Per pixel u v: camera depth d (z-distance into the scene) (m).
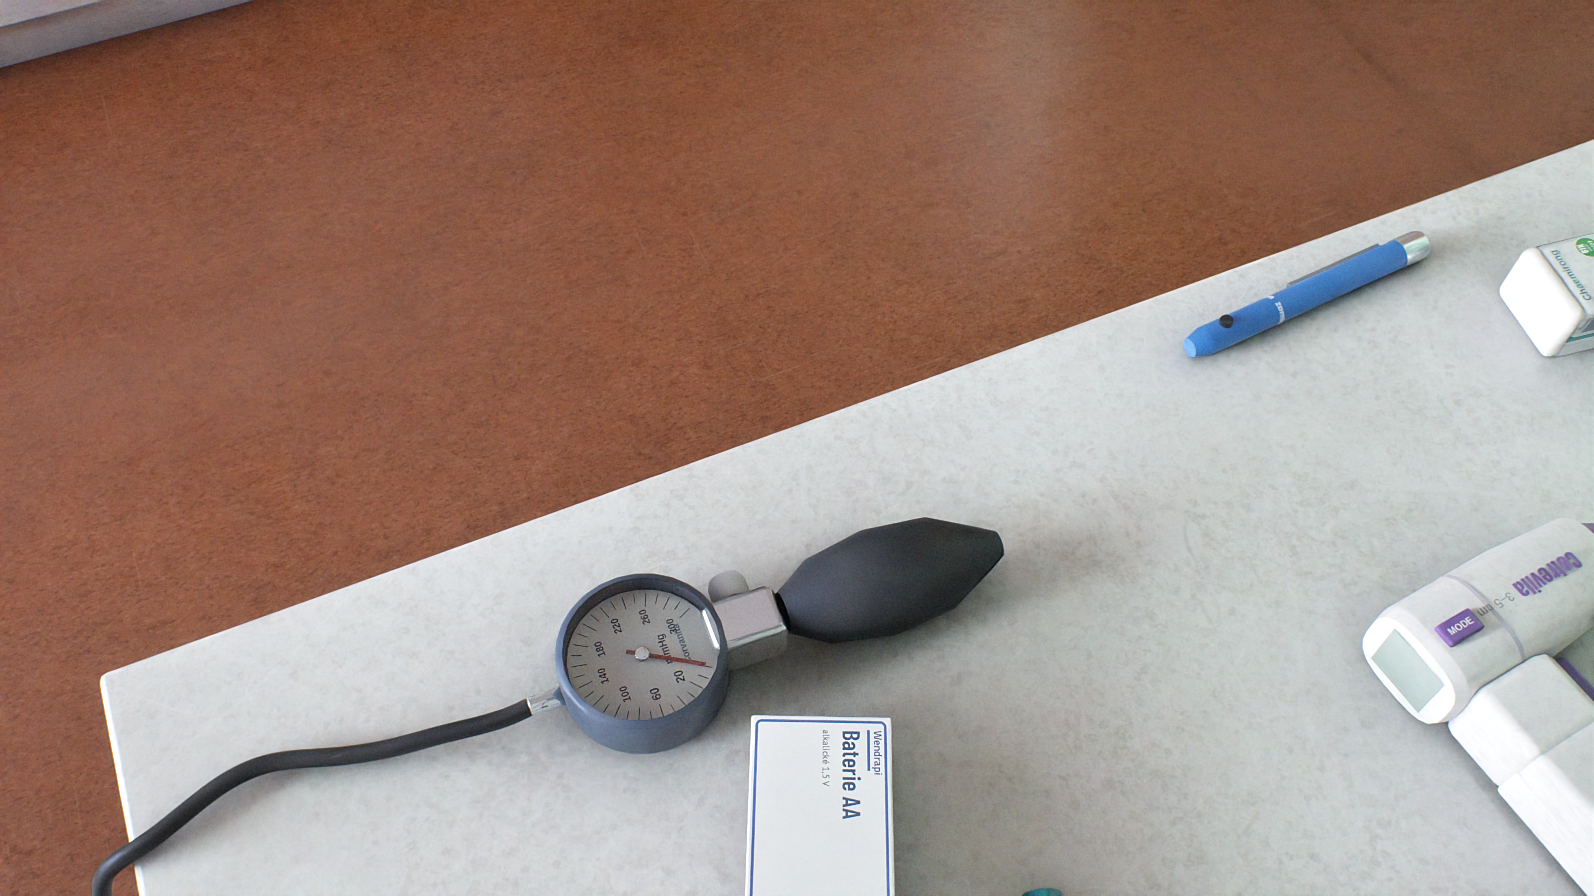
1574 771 0.495
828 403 1.700
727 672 0.536
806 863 0.484
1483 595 0.529
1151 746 0.539
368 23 2.064
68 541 1.600
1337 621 0.567
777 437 0.615
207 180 1.898
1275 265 0.667
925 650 0.561
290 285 1.800
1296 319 0.649
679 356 1.738
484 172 1.904
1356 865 0.514
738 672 0.556
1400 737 0.541
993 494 0.600
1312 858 0.516
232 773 0.524
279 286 1.799
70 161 1.917
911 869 0.514
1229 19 2.064
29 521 1.614
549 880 0.512
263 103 1.976
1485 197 0.690
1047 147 1.927
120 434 1.678
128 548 1.595
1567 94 1.979
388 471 1.649
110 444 1.671
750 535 0.589
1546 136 1.935
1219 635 0.564
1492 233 0.677
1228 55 2.023
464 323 1.766
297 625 0.567
